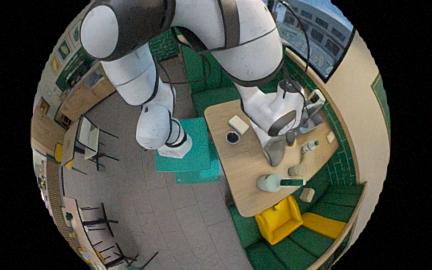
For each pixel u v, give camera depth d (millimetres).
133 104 222
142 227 935
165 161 622
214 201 1126
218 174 1239
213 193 1164
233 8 52
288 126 265
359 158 299
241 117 677
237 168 558
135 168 1265
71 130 689
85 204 869
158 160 623
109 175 1194
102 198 1020
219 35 88
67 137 646
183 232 957
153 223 980
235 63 121
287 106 238
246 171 550
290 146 519
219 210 1081
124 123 1550
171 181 1216
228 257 785
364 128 237
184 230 970
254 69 121
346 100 400
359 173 268
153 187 1178
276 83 1232
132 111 1641
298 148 588
